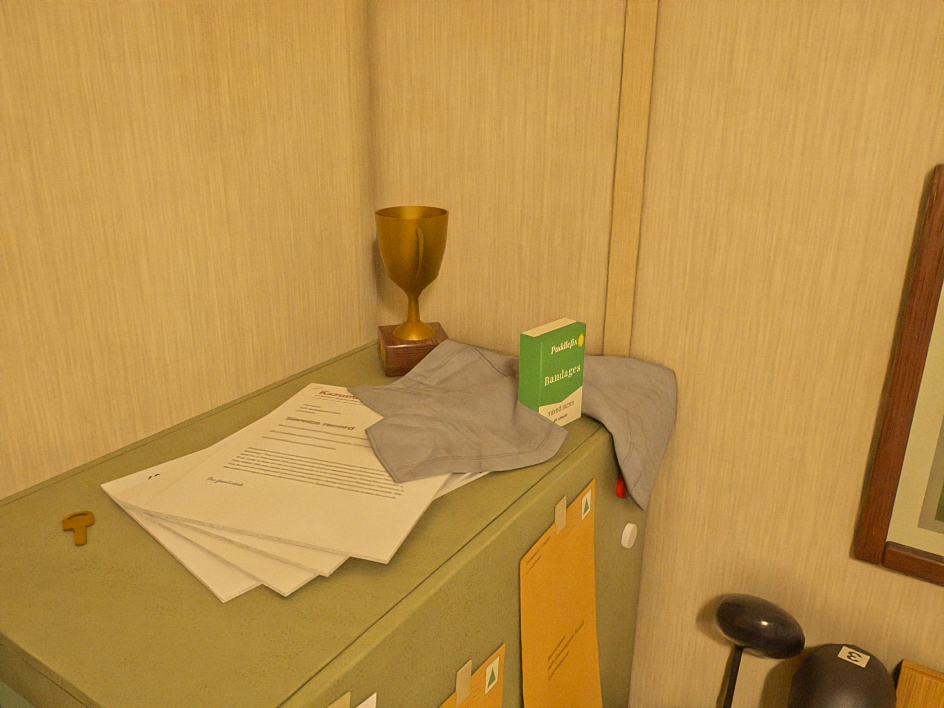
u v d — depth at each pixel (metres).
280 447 0.735
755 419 0.868
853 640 0.879
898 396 0.762
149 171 0.783
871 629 0.864
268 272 0.943
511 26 0.894
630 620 0.996
